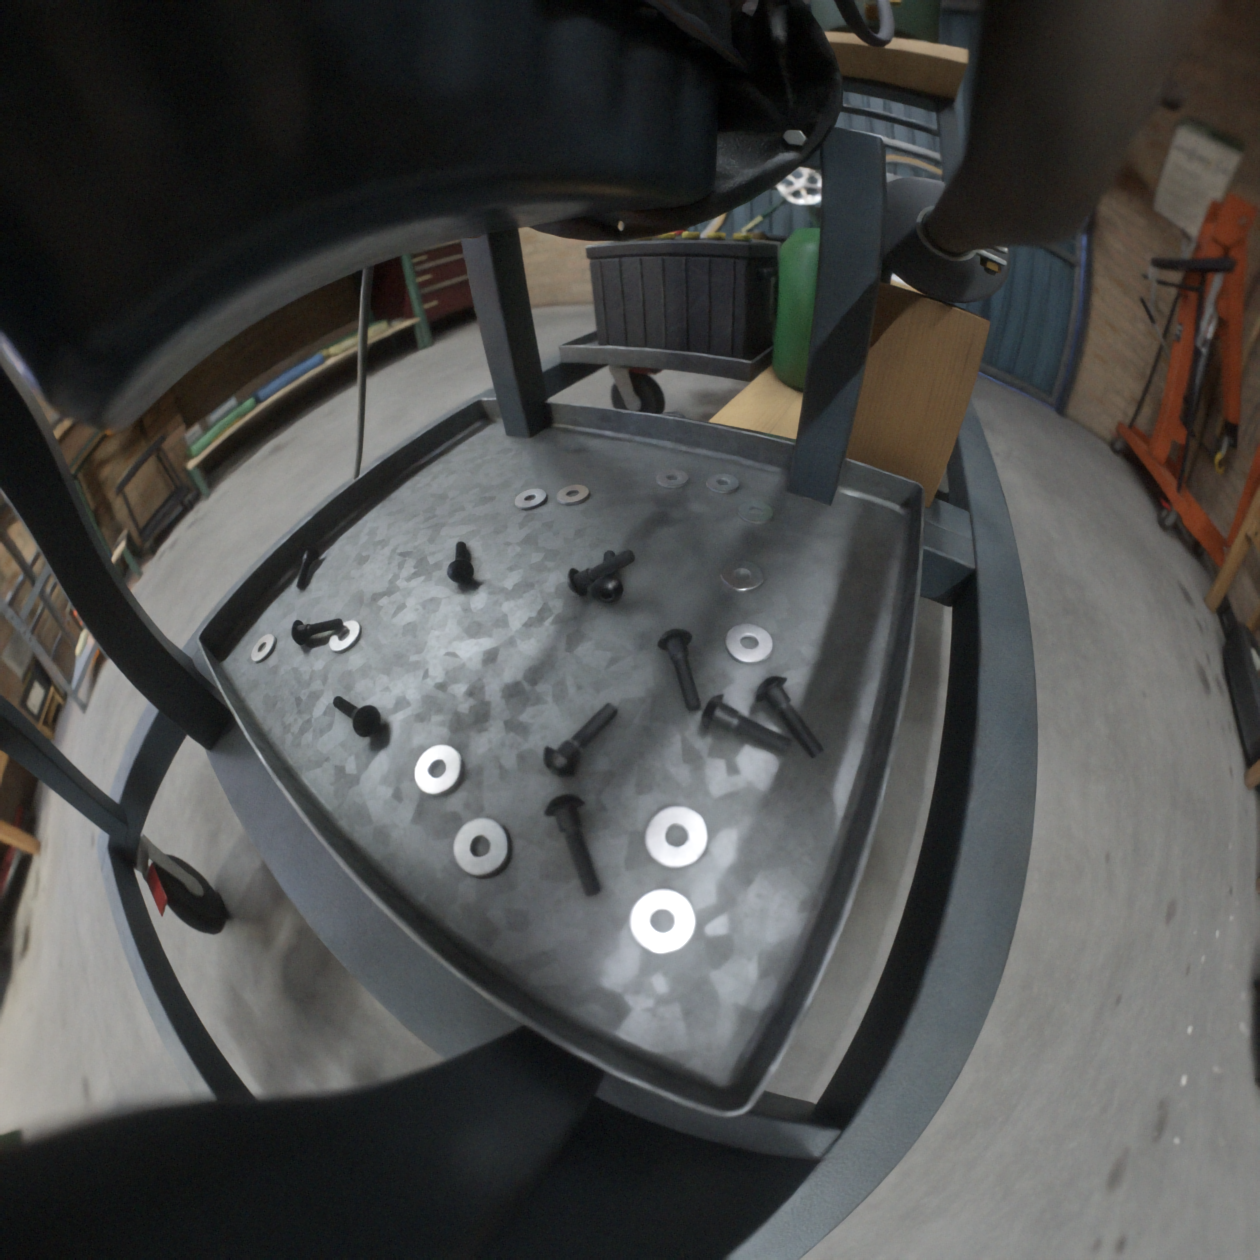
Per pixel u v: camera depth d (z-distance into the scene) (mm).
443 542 309
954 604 311
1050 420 1092
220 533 832
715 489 324
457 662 239
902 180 125
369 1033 244
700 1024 129
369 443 979
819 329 215
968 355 210
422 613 264
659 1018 131
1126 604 510
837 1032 252
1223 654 389
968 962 130
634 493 330
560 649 240
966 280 163
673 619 249
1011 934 132
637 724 211
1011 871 152
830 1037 250
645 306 486
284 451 1128
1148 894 216
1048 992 211
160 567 823
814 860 166
